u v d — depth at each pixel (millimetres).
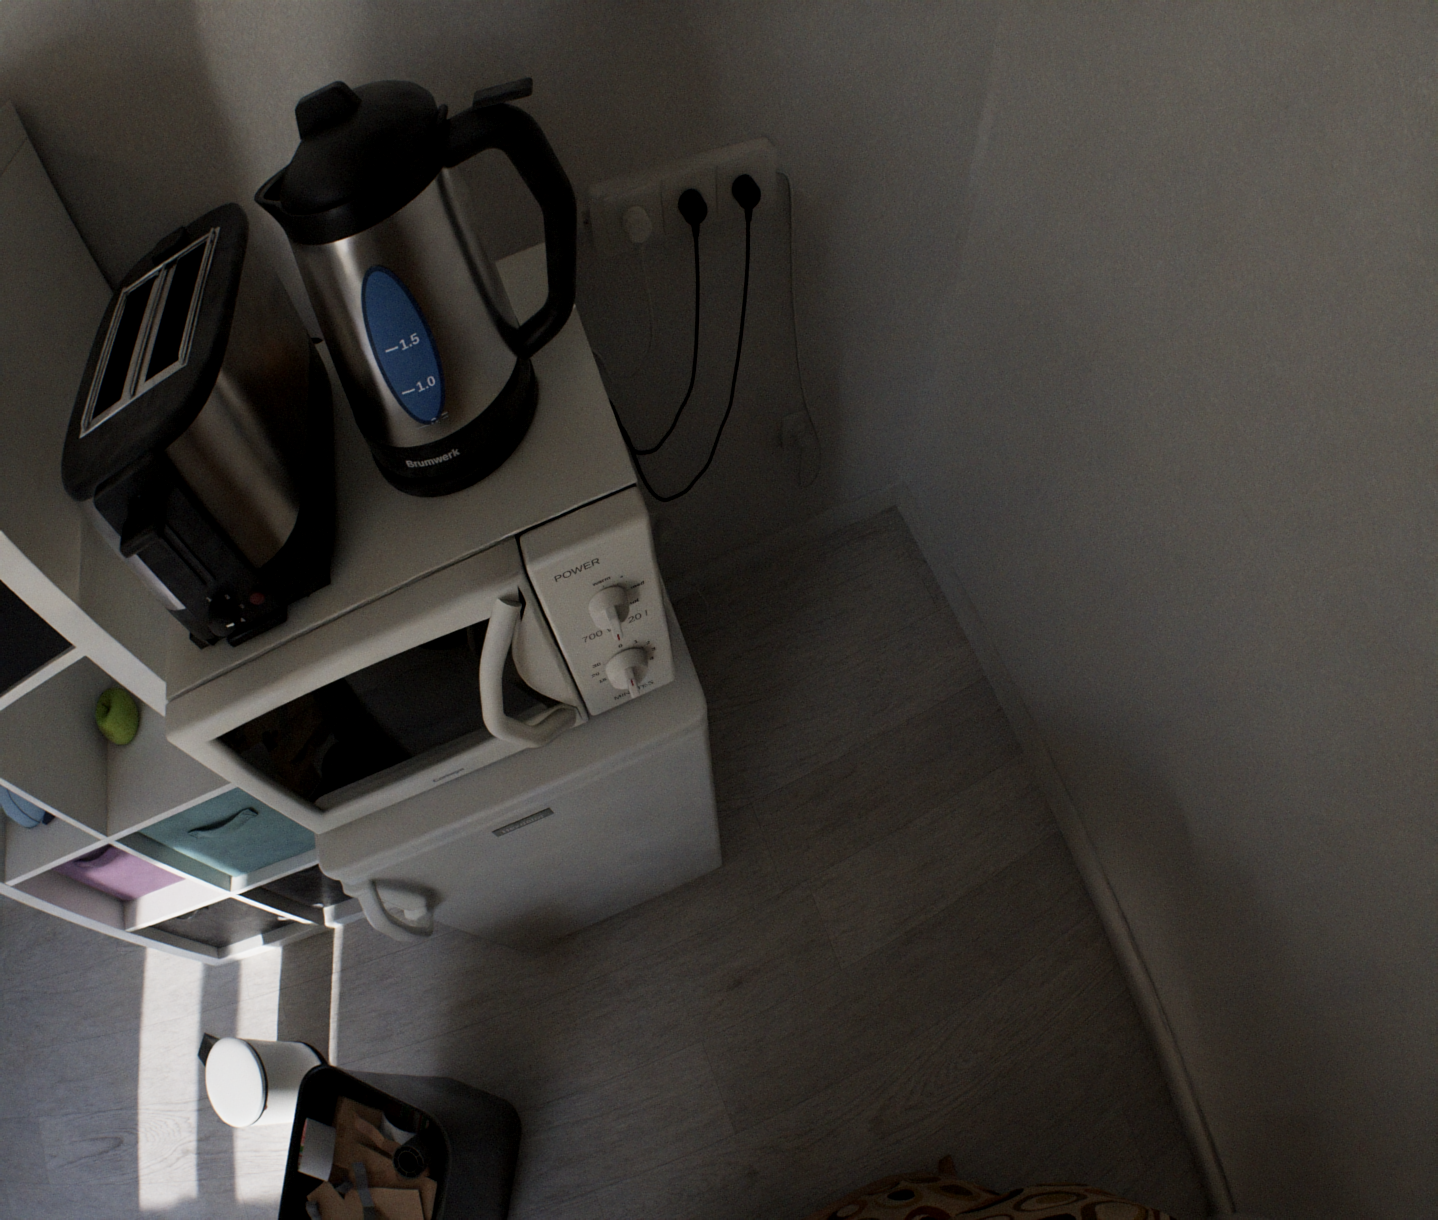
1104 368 973
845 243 1135
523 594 512
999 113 988
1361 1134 580
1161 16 610
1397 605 535
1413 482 483
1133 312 872
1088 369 1011
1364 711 608
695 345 1093
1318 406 599
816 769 1559
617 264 992
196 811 849
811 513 1751
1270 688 779
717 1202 1138
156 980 1290
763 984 1348
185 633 481
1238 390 722
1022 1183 1100
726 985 1350
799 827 1500
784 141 938
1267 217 587
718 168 897
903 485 1798
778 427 1442
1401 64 333
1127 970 1263
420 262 391
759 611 1747
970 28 875
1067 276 985
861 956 1364
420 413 460
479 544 508
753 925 1407
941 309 1361
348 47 594
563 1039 1301
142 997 1263
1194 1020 1050
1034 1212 627
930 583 1765
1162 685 1027
